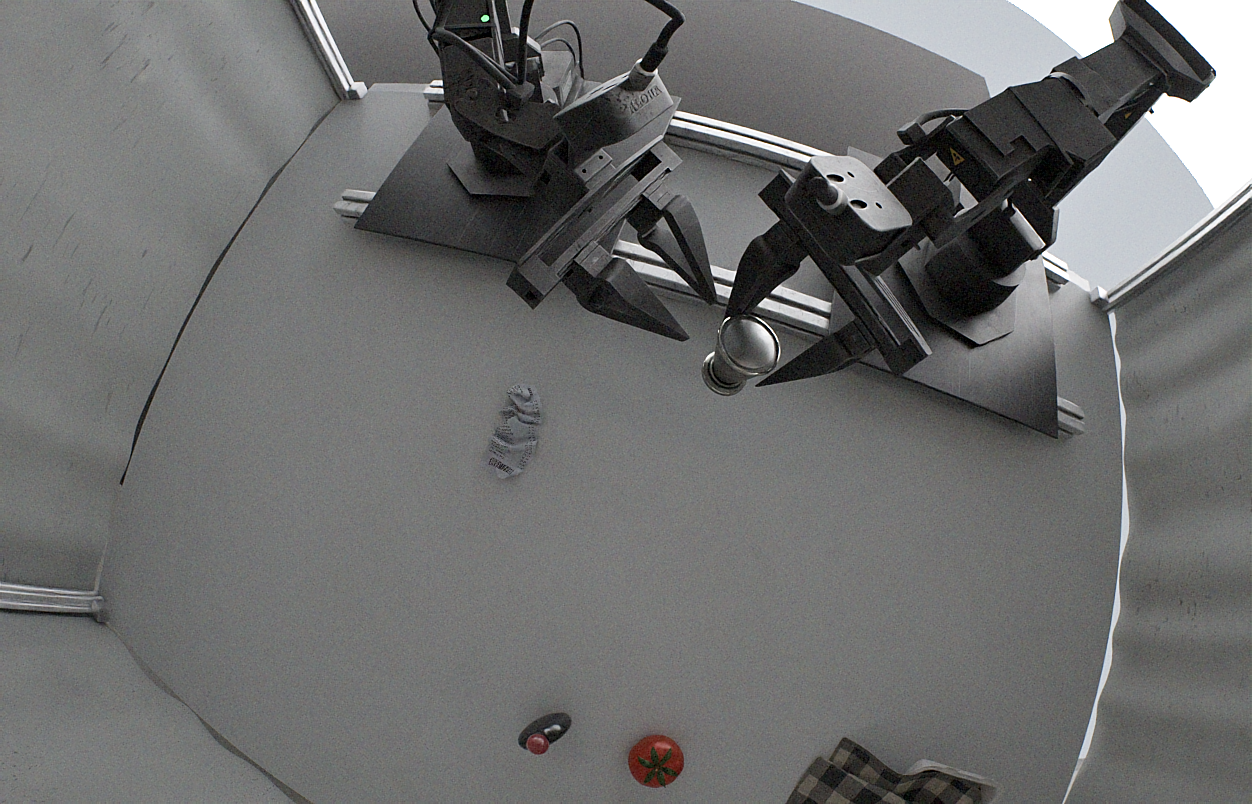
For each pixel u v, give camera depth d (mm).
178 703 395
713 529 508
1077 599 467
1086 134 174
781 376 312
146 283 489
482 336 577
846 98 1891
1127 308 582
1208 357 372
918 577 488
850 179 187
